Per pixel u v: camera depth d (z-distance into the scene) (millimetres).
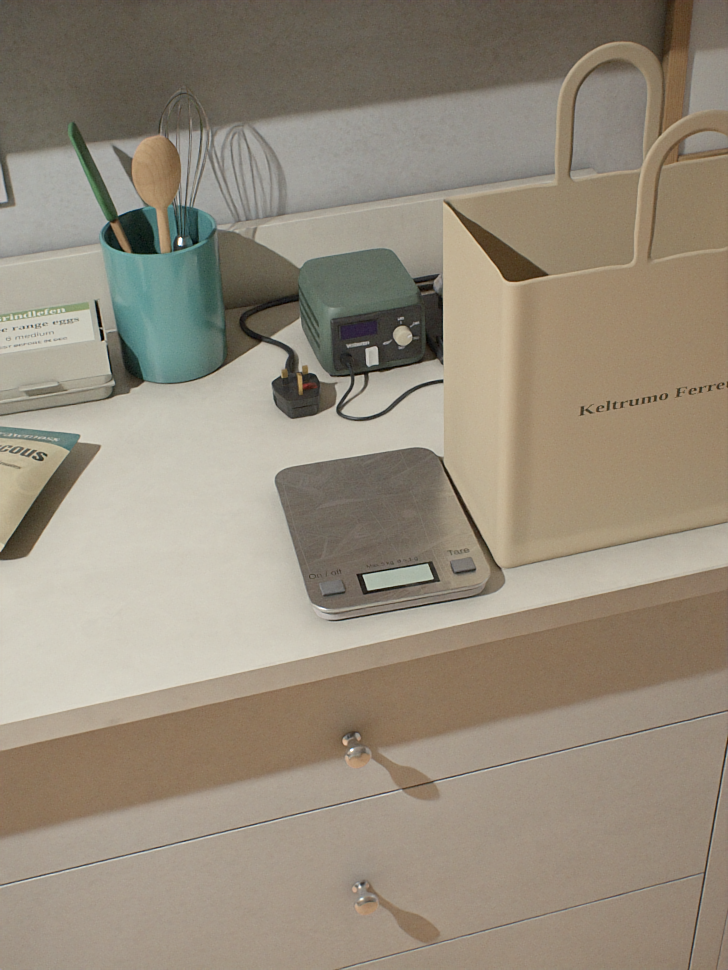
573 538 1212
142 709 1116
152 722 1186
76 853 1254
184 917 1346
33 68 1418
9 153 1461
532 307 1060
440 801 1351
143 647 1148
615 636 1283
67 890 1279
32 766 1178
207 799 1260
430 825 1368
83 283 1545
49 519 1296
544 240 1220
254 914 1373
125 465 1363
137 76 1452
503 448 1136
